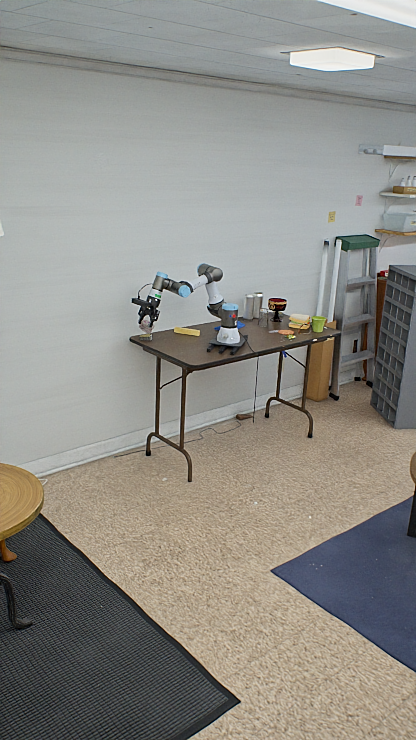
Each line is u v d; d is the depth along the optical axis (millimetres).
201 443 4109
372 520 3321
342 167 4582
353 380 5376
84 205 3344
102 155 3333
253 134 3959
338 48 2436
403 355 4436
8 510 2096
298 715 2155
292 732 2090
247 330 3948
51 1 1878
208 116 3701
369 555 3028
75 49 2823
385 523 3300
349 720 2145
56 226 3274
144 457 3887
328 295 4882
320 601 2700
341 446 4163
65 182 3240
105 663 2323
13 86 2945
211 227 3945
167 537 3102
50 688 2206
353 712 2177
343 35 2185
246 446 4097
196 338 3732
